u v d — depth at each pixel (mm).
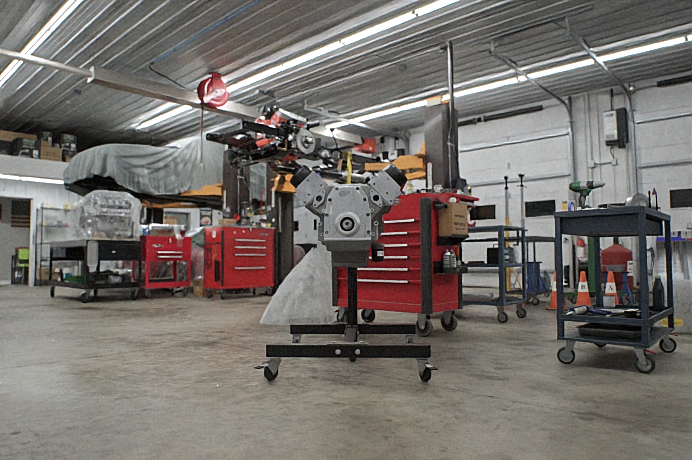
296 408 2032
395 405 2067
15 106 9452
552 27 6406
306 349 2508
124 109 9857
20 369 2696
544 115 9433
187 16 6046
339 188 2585
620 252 6499
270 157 6409
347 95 9180
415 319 4981
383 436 1703
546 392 2228
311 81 8433
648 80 8214
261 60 7507
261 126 5940
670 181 7900
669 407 1951
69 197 11839
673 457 1457
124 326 4499
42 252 11337
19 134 10669
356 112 10262
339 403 2102
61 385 2367
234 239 7652
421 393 2248
